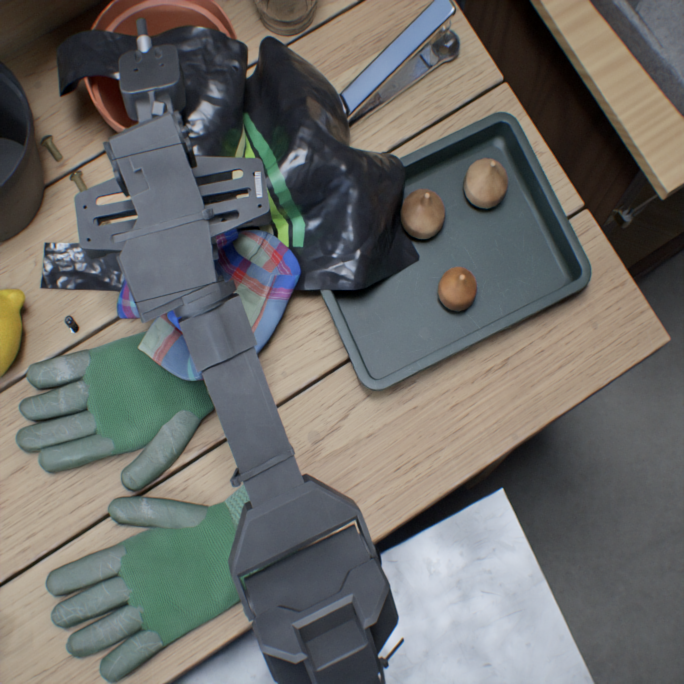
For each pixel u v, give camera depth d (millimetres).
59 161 971
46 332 930
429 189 965
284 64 916
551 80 1147
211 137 853
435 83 995
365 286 902
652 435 1829
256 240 927
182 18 914
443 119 996
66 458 879
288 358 926
